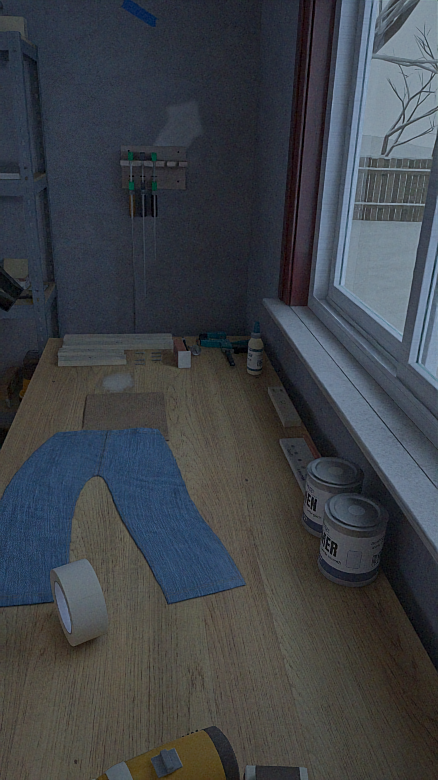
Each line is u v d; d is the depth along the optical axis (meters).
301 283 1.775
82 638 0.822
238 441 1.439
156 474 1.287
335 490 1.056
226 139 2.287
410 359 1.134
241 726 0.751
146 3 2.063
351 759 0.714
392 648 0.873
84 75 2.135
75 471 1.288
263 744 0.729
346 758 0.715
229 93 2.219
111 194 2.323
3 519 1.124
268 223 2.088
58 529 1.102
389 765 0.708
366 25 1.419
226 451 1.393
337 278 1.686
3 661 0.830
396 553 1.058
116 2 2.051
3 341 2.523
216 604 0.945
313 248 1.728
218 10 2.098
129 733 0.737
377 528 0.945
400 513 1.038
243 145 2.304
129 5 2.059
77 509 1.166
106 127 2.218
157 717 0.759
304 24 1.529
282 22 1.810
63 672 0.817
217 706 0.776
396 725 0.758
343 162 1.582
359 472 1.091
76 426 1.484
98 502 1.190
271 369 1.876
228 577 0.999
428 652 0.940
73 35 2.078
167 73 2.165
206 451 1.390
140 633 0.886
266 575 1.010
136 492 1.222
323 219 1.653
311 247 1.731
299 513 1.177
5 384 2.358
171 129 2.248
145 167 2.278
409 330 1.126
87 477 1.268
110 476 1.274
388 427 1.082
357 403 1.172
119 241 2.404
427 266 1.058
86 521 1.132
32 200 1.961
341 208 1.607
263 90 2.119
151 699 0.783
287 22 1.749
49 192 2.292
